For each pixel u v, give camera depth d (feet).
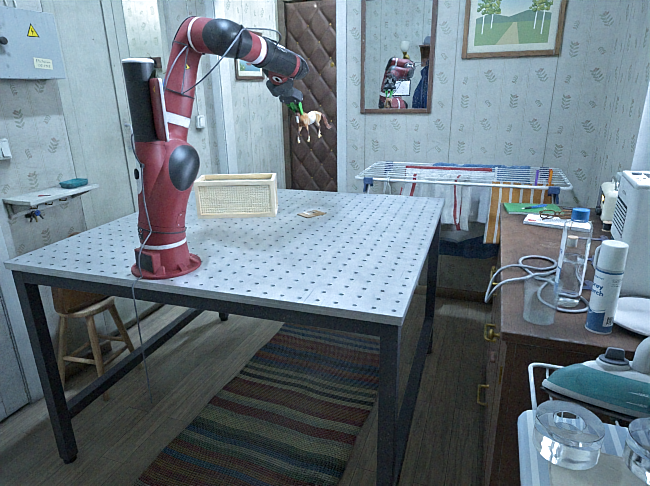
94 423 6.586
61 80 7.066
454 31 8.497
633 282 3.712
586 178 8.525
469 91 8.730
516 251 4.862
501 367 3.612
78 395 6.033
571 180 8.620
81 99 7.465
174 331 7.713
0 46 5.764
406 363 7.830
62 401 5.665
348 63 9.327
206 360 8.028
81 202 7.623
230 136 10.995
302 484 5.482
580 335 3.257
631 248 3.643
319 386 7.251
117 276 4.544
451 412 6.658
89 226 7.822
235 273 4.596
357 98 9.487
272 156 13.704
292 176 14.420
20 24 5.974
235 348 8.374
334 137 13.495
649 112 5.730
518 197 7.626
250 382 7.365
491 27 8.249
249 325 9.162
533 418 2.473
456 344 8.365
